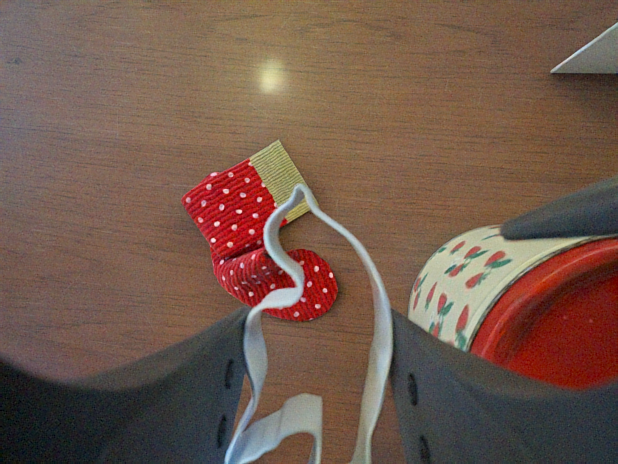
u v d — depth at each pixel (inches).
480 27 13.49
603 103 13.31
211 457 3.92
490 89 13.56
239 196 13.80
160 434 2.68
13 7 14.68
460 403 2.87
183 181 14.50
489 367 3.19
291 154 14.16
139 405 2.44
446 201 13.84
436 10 13.57
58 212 14.91
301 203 14.05
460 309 9.08
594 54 11.79
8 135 14.92
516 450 2.12
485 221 13.77
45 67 14.69
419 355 3.86
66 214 14.90
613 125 13.32
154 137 14.51
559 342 7.16
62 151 14.79
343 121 13.98
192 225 14.55
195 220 13.82
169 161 14.51
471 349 7.71
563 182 13.52
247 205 13.83
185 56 14.29
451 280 10.69
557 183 13.53
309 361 14.46
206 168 14.42
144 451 2.46
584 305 7.10
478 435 2.58
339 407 14.45
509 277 7.97
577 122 13.40
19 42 14.73
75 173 14.80
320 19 13.87
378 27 13.74
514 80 13.49
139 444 2.39
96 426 2.00
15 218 15.05
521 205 13.66
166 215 14.61
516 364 7.23
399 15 13.67
